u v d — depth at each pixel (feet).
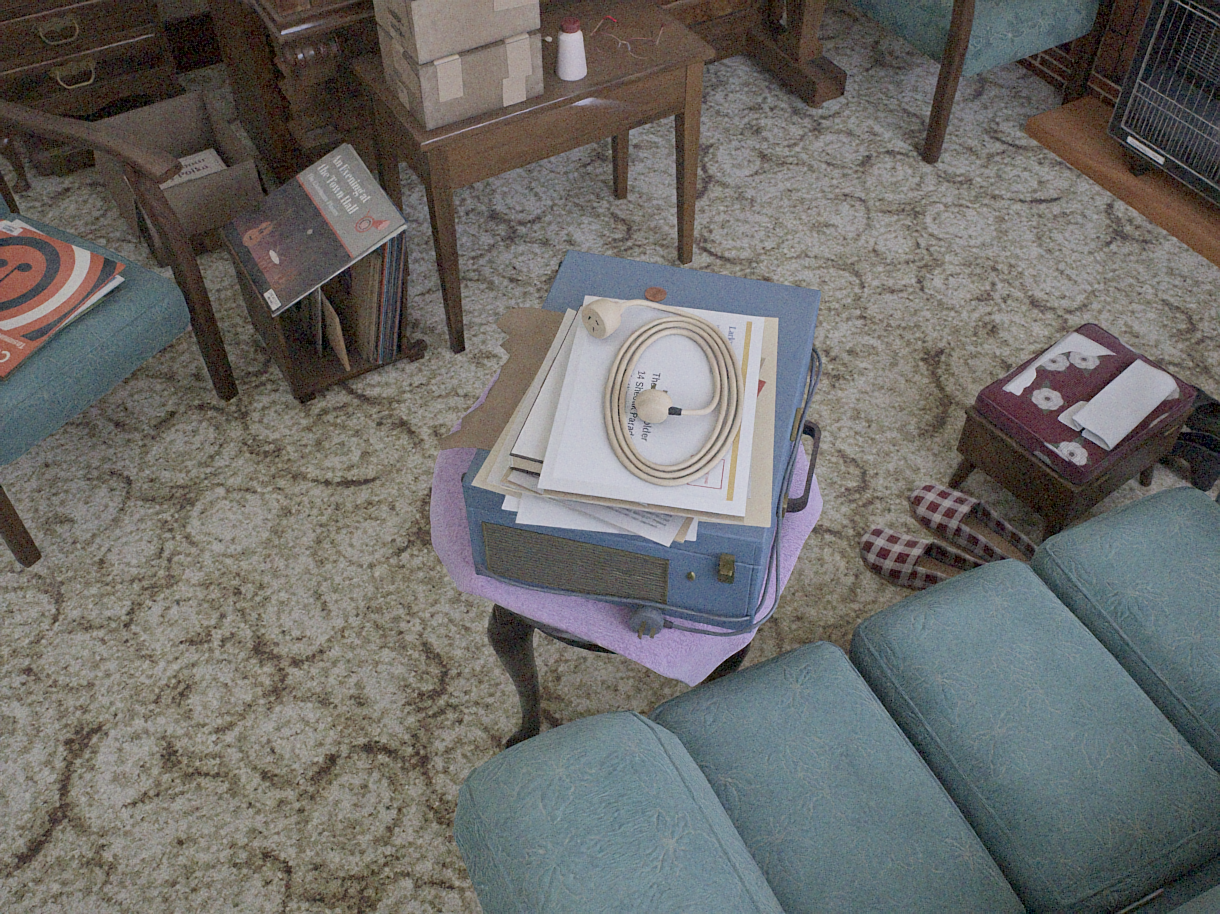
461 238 9.511
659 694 6.745
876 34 11.574
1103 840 4.784
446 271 8.050
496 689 6.774
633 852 4.145
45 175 10.040
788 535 5.370
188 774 6.440
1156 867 4.817
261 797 6.348
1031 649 5.354
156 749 6.540
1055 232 9.505
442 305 8.974
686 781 4.455
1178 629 5.417
